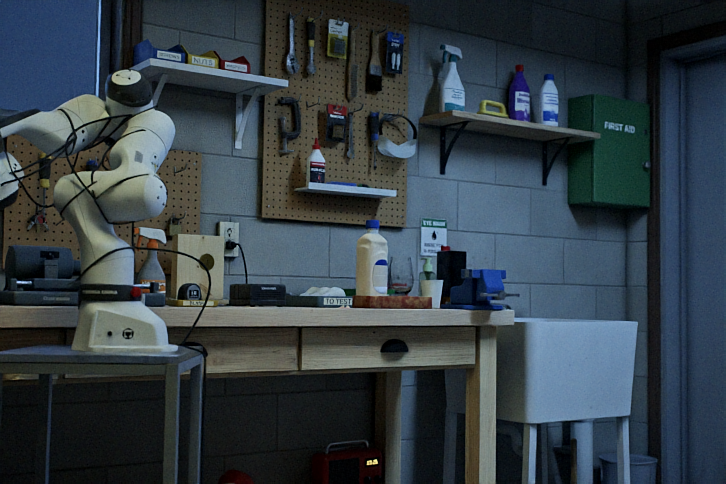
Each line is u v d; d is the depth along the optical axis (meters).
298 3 3.426
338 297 2.930
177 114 3.171
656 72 4.291
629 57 4.434
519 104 3.931
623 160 4.184
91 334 2.027
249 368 2.615
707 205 4.202
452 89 3.677
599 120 4.107
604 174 4.111
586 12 4.311
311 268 3.440
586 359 3.365
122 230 3.023
